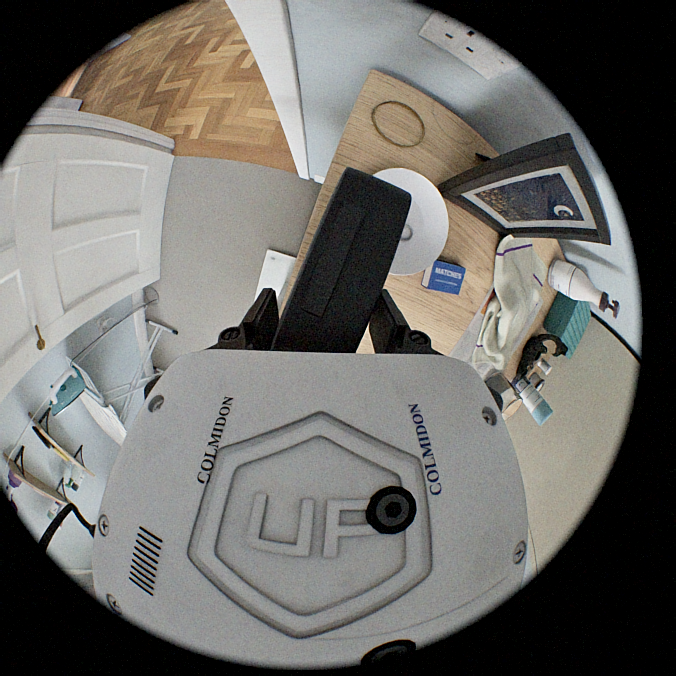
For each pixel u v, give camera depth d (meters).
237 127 0.737
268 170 0.883
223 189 0.937
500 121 0.064
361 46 0.060
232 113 0.682
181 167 0.845
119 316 1.078
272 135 0.773
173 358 1.606
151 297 1.306
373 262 0.096
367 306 0.099
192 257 1.148
